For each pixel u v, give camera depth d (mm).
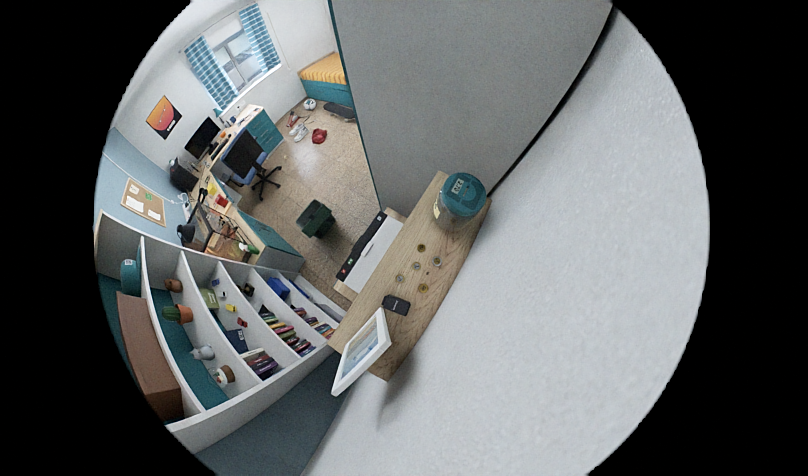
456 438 78
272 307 932
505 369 106
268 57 1385
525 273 170
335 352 1255
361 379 819
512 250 233
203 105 1044
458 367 173
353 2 181
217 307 602
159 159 735
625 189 61
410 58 301
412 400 199
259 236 1182
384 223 940
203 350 279
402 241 490
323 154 2201
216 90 1071
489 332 169
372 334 324
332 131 2334
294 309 1119
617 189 71
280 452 188
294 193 2030
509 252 240
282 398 488
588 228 98
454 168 582
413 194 931
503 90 264
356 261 889
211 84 920
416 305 439
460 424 92
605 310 52
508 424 57
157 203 575
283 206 1979
